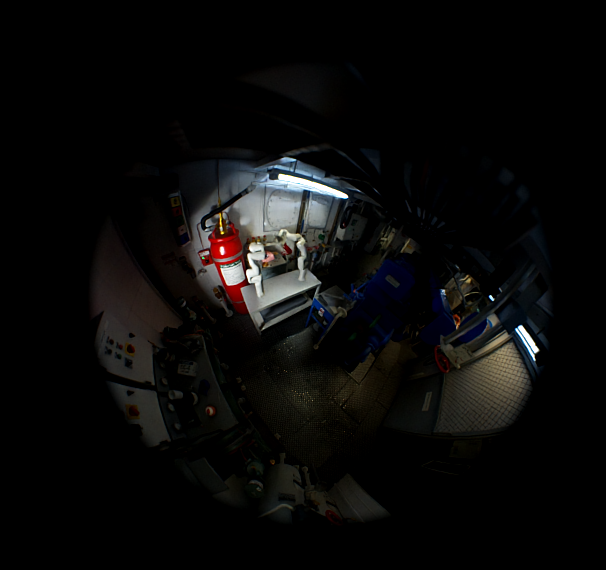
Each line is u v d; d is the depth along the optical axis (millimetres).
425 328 969
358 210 2632
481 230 98
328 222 2293
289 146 181
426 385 1018
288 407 1069
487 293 312
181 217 528
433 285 1430
